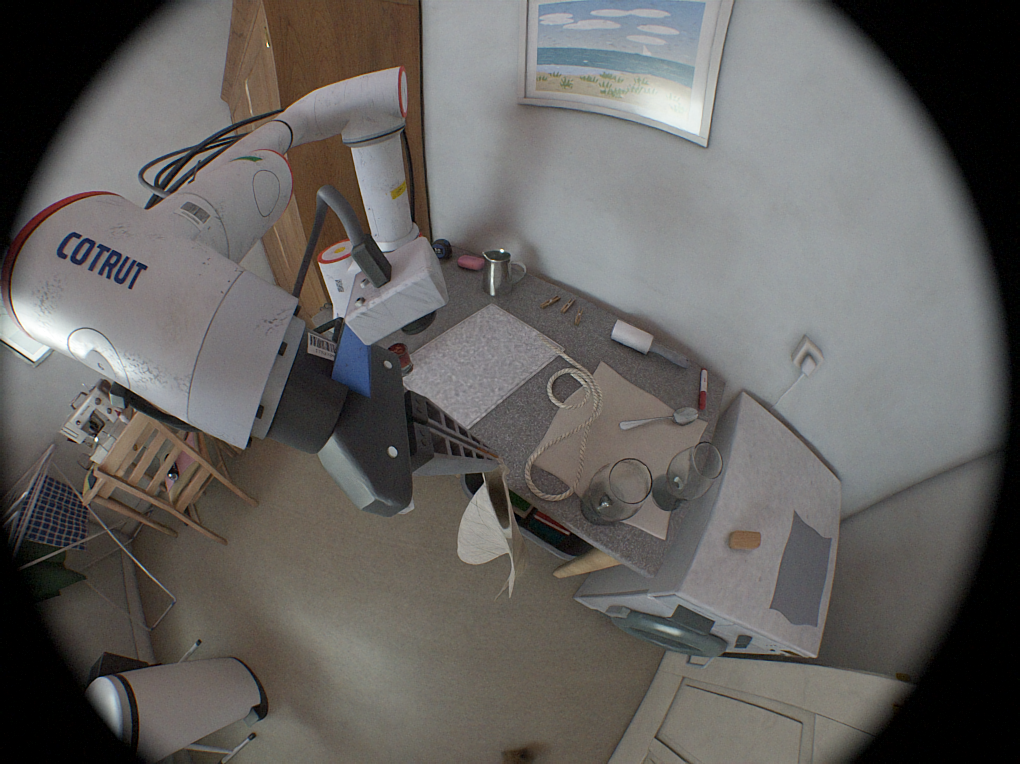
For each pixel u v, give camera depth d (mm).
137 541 726
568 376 676
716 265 557
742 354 639
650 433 588
